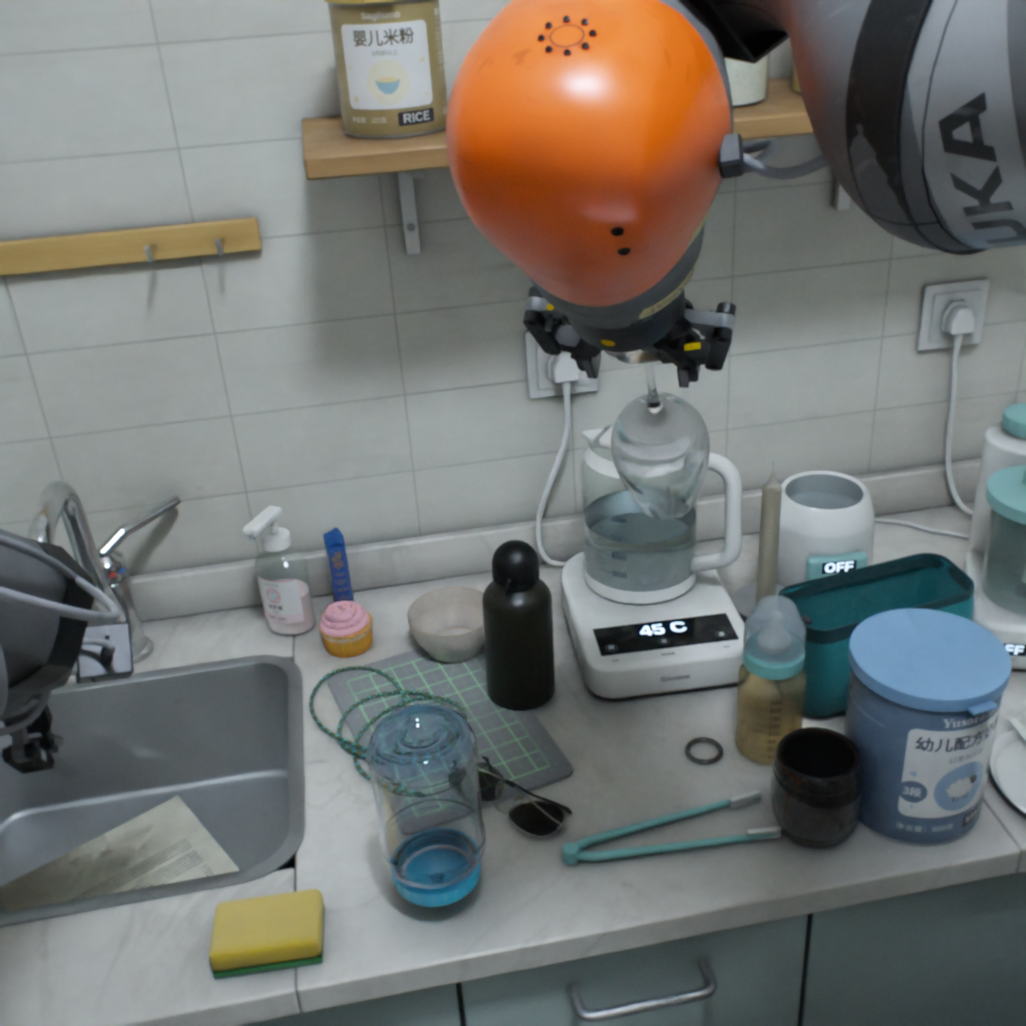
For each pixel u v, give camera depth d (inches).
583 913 37.88
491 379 52.85
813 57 16.11
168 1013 35.30
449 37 45.54
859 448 58.55
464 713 46.90
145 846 49.75
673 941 39.30
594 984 39.57
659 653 47.07
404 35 39.40
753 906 38.05
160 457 51.56
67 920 38.73
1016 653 47.22
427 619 51.88
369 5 38.80
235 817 51.08
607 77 18.04
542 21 18.79
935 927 41.69
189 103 44.87
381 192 47.89
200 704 51.48
